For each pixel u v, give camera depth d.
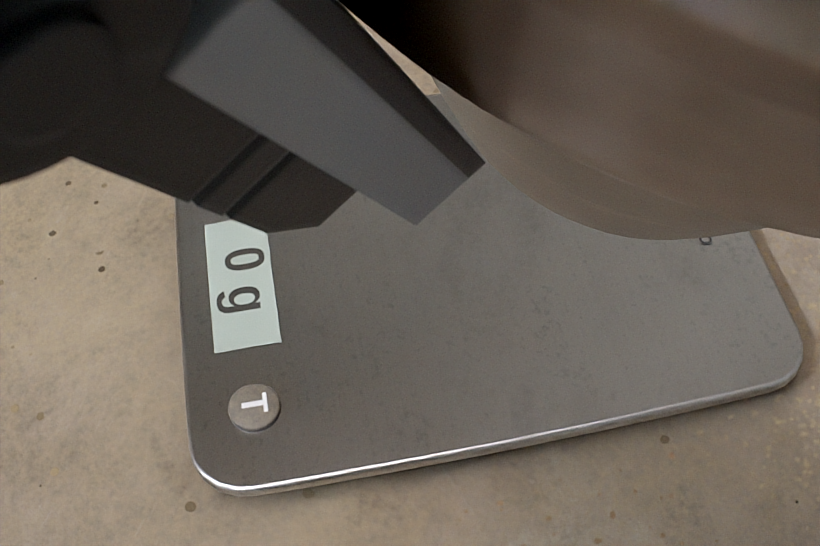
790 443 0.325
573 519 0.310
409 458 0.305
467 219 0.366
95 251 0.382
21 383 0.343
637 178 0.059
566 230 0.363
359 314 0.340
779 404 0.335
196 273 0.352
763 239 0.383
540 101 0.056
